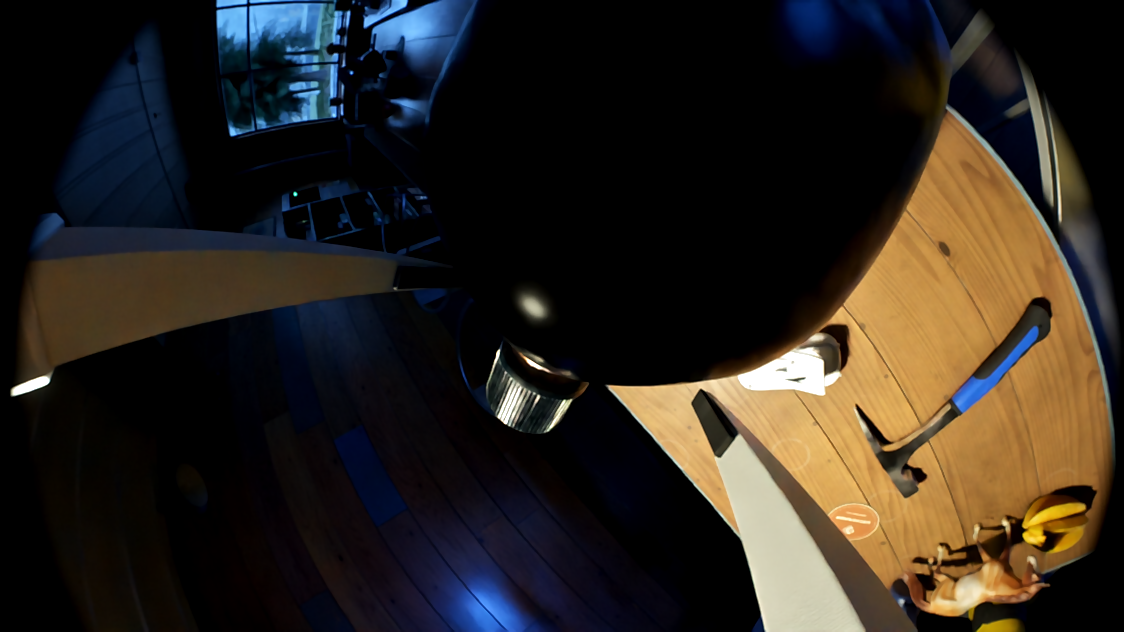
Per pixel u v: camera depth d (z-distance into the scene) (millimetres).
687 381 68
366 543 1079
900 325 183
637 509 1773
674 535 1740
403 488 1331
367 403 1499
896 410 211
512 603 1189
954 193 80
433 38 415
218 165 1303
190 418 807
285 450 1108
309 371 1415
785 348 56
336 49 1314
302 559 865
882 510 244
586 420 2044
